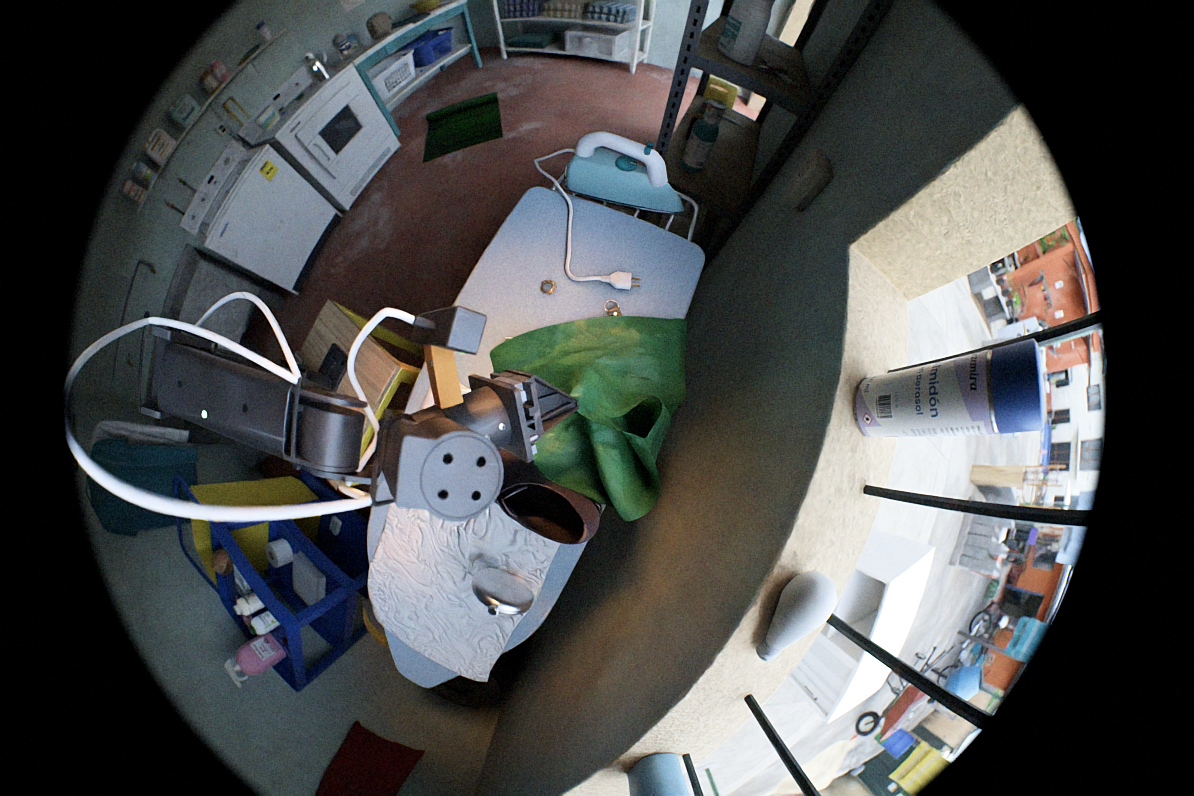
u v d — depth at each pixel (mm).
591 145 415
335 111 828
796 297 371
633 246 485
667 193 466
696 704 191
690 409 697
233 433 118
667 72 1693
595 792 159
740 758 948
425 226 1452
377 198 1496
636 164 439
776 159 542
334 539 1081
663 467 702
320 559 708
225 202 534
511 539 426
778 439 306
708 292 999
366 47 747
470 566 419
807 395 280
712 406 566
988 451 1248
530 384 252
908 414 157
